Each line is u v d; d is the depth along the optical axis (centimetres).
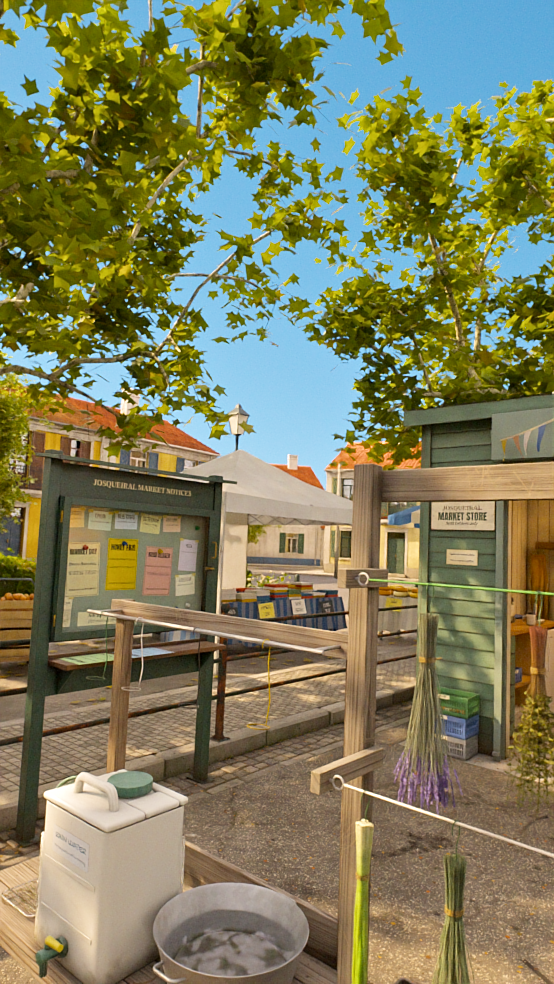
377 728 540.8
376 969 229.6
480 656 490.8
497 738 467.3
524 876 301.1
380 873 298.0
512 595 661.9
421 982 223.7
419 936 250.4
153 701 552.2
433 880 293.8
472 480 117.4
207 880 177.6
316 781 108.3
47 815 152.5
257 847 318.3
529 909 273.1
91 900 138.2
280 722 503.4
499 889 288.4
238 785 399.0
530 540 698.6
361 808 121.1
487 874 301.5
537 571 686.5
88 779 151.5
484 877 298.6
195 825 339.9
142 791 154.1
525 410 470.8
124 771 170.3
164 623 178.2
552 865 313.1
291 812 362.0
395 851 320.5
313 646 157.6
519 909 272.8
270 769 430.1
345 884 121.7
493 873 302.7
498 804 387.0
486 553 494.9
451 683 503.9
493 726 479.0
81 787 154.5
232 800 375.3
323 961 150.8
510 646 521.1
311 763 445.7
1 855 299.2
